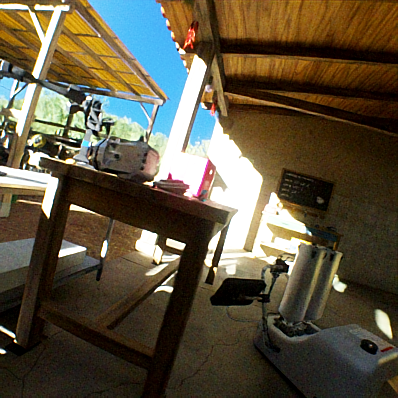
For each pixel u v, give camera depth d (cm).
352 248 424.3
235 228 467.5
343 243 427.8
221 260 325.9
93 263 153.4
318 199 437.2
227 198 472.3
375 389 86.4
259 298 123.3
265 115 463.2
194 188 159.0
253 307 192.6
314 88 350.6
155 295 166.2
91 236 258.3
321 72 312.7
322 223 436.6
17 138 219.8
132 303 107.2
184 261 72.4
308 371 99.9
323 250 121.5
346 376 85.9
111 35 291.8
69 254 132.5
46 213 82.8
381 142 419.7
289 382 105.9
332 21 221.2
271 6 216.5
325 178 438.3
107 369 87.8
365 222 421.3
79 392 74.0
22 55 410.0
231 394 92.5
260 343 128.4
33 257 83.4
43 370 77.7
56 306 85.5
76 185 83.4
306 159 446.0
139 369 92.9
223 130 477.4
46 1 221.9
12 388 67.4
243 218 465.2
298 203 443.5
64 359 85.6
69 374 79.7
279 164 455.7
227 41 280.3
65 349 90.8
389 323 235.4
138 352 75.9
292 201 446.4
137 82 453.8
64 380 76.6
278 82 359.9
